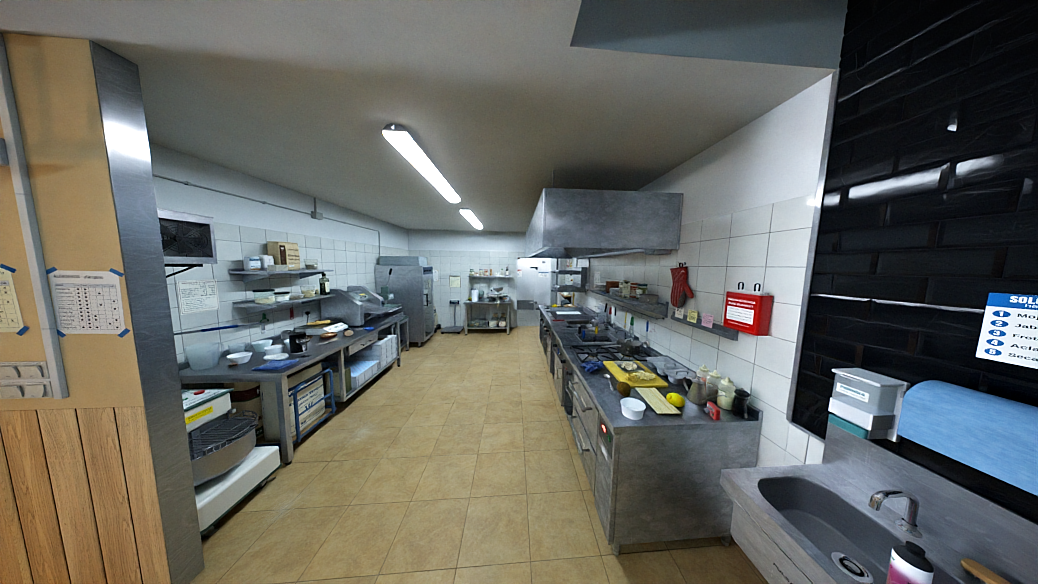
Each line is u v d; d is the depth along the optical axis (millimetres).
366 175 1957
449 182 2100
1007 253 565
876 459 752
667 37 805
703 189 1470
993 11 583
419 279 3863
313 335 2369
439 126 1248
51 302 846
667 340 1794
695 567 1113
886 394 701
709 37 816
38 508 914
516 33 742
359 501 1402
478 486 1506
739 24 819
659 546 1195
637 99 1028
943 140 649
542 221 1606
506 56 824
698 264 1505
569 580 1062
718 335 1321
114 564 959
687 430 1080
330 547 1174
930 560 597
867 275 787
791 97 1005
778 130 1056
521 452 1784
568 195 1579
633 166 1717
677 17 801
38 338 856
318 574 1072
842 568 658
